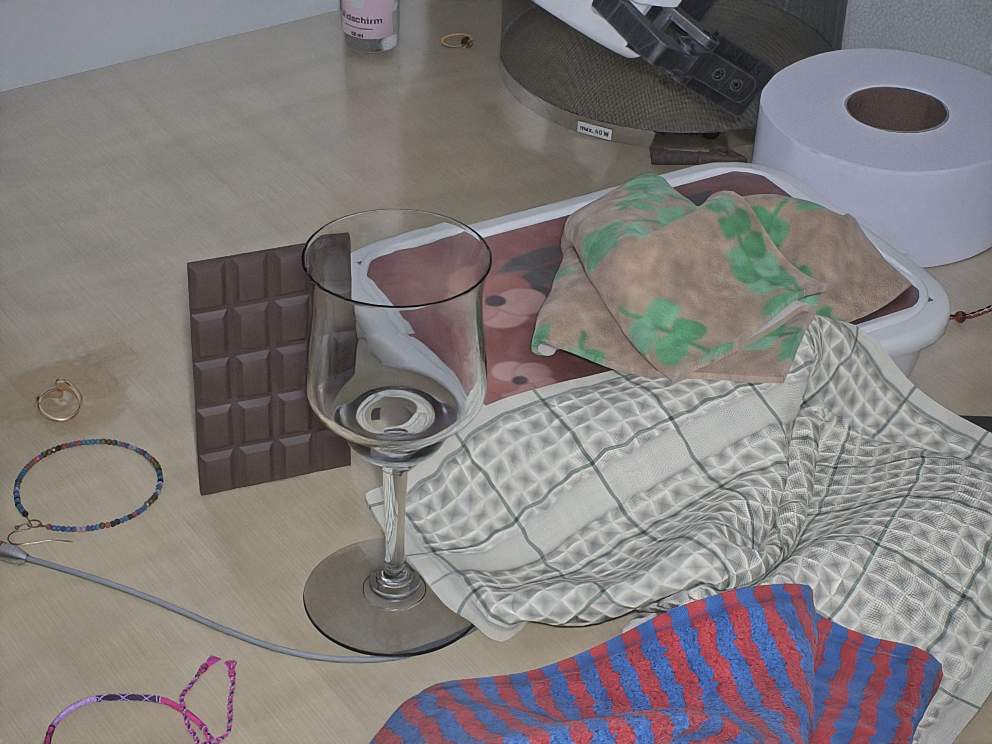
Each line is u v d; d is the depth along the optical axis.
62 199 1.153
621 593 0.836
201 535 0.915
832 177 1.102
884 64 1.190
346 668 0.847
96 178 1.173
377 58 1.311
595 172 1.198
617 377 0.936
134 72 1.284
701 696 0.790
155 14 1.316
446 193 1.172
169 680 0.838
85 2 1.284
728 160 1.205
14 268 1.092
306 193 1.167
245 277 0.881
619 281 0.933
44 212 1.140
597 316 0.951
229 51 1.313
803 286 0.952
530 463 0.901
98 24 1.296
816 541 0.871
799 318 0.943
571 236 0.990
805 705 0.779
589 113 1.228
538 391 0.925
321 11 1.387
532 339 0.948
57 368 1.017
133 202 1.152
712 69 1.042
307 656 0.849
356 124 1.237
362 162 1.199
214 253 1.111
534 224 1.061
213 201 1.156
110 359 1.025
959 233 1.117
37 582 0.885
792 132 1.117
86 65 1.306
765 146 1.138
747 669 0.794
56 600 0.876
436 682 0.842
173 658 0.849
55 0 1.271
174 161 1.193
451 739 0.729
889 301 1.005
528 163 1.204
